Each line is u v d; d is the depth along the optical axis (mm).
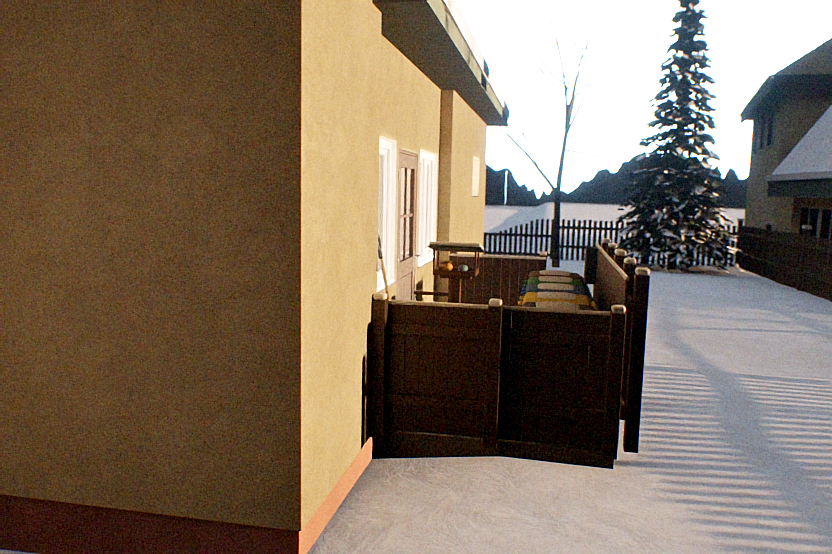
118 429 3558
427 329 4665
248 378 3381
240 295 3334
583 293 5537
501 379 4653
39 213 3488
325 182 3548
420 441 4838
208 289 3362
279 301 3299
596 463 4620
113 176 3384
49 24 3348
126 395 3524
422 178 7425
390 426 4844
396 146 5823
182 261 3370
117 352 3502
